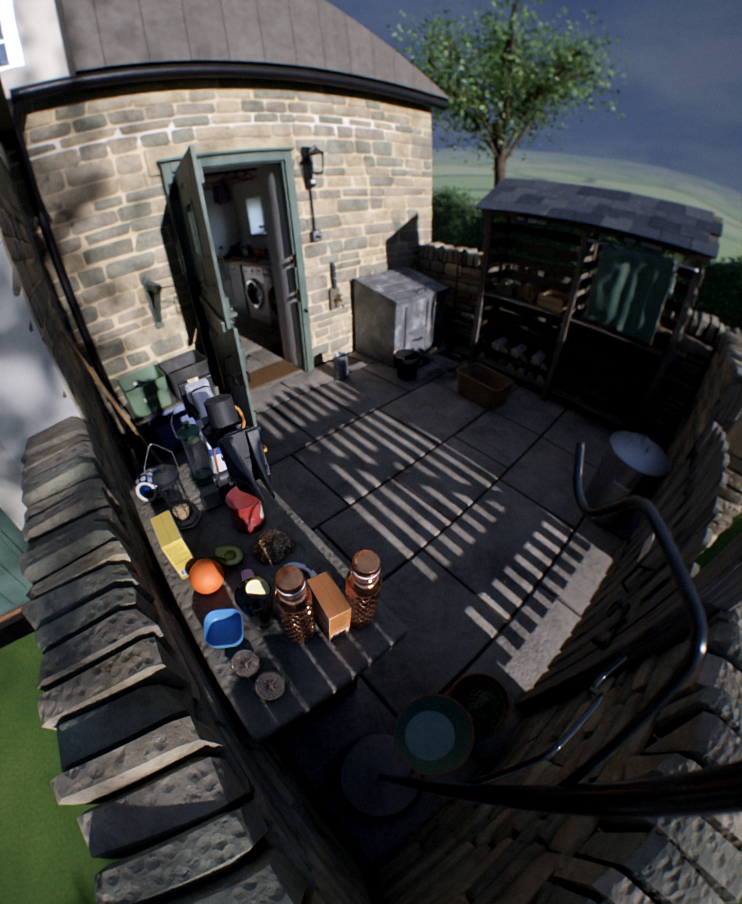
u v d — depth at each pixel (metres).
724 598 0.352
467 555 1.694
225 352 2.331
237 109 1.857
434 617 1.475
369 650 0.741
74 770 0.355
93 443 1.164
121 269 2.125
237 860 0.283
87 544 0.727
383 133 2.494
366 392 3.056
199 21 1.252
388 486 2.165
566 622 1.287
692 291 1.248
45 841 0.766
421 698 0.732
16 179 1.442
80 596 0.639
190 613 0.874
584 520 1.687
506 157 6.396
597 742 0.463
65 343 1.645
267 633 0.810
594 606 1.152
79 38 1.034
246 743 0.689
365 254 3.171
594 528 1.628
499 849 0.398
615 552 1.430
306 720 1.114
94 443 1.191
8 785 0.926
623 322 1.716
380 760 0.983
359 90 2.137
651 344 1.722
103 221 1.882
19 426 1.087
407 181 2.928
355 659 0.730
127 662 0.519
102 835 0.308
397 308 2.944
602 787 0.110
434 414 2.684
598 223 1.530
